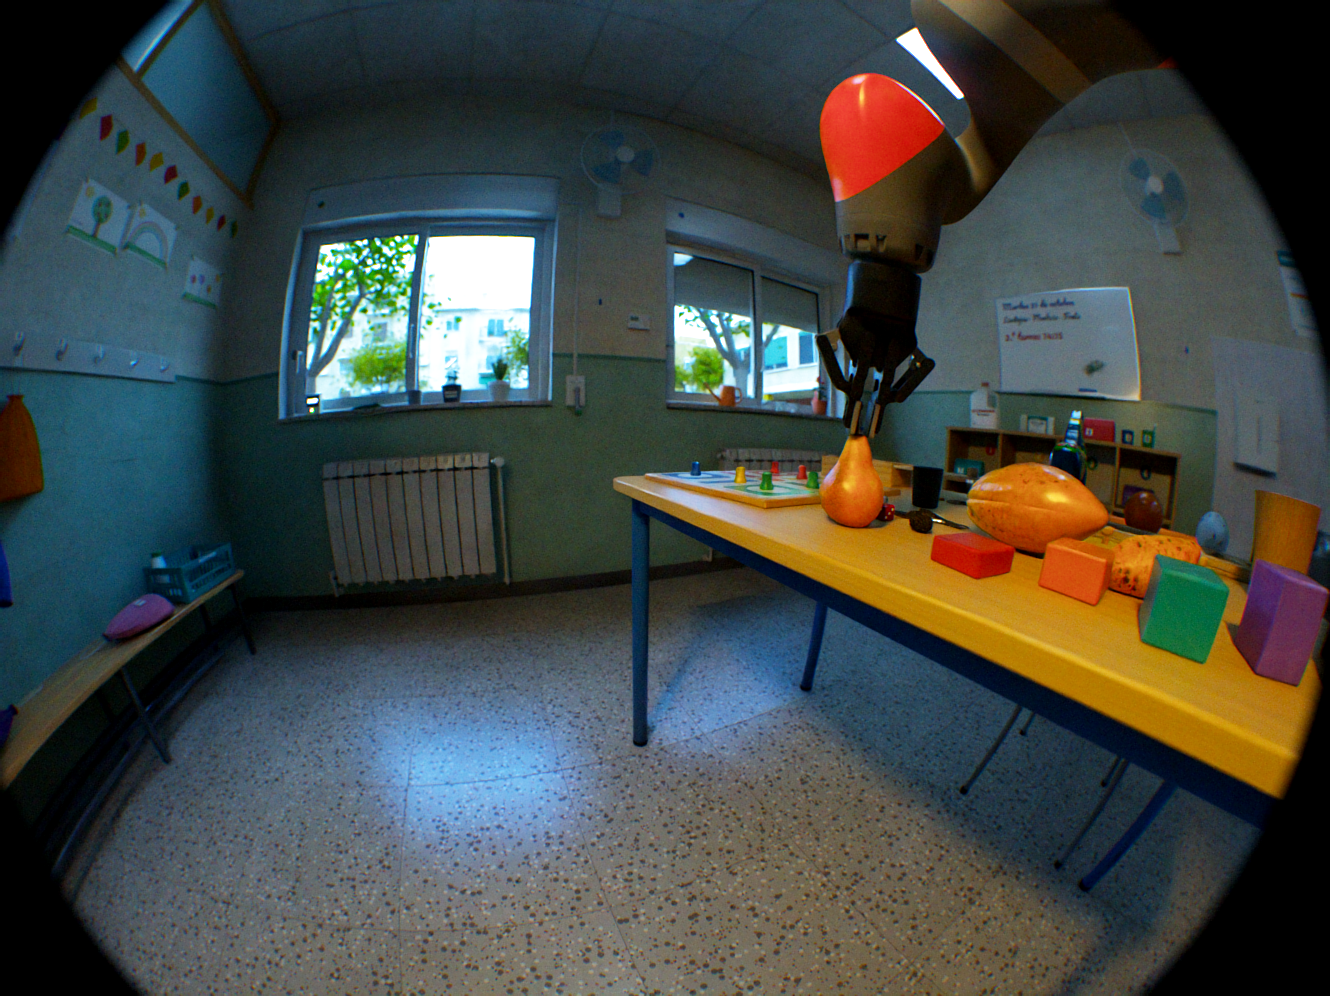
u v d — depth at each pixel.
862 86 0.162
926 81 0.813
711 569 2.316
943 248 1.751
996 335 1.594
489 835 0.614
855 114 0.183
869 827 0.594
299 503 1.437
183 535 0.895
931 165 0.182
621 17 0.800
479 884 0.488
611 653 1.424
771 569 0.425
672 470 2.115
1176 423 0.625
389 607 1.676
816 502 0.529
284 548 1.432
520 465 1.824
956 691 0.997
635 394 1.961
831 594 0.340
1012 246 1.289
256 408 1.257
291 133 0.868
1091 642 0.112
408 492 1.538
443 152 1.300
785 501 0.500
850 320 0.314
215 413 1.108
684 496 0.584
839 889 0.461
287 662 1.068
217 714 0.669
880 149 0.192
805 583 0.374
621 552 2.098
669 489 0.657
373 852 0.488
